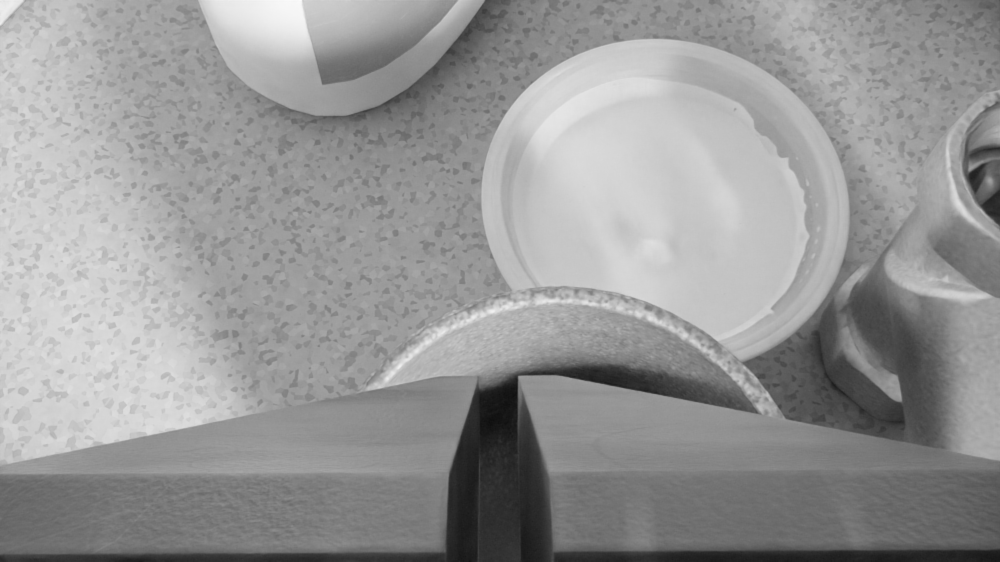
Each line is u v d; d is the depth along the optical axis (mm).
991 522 54
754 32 306
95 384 268
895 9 309
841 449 65
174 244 281
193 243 281
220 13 260
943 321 214
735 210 255
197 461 61
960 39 306
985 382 214
